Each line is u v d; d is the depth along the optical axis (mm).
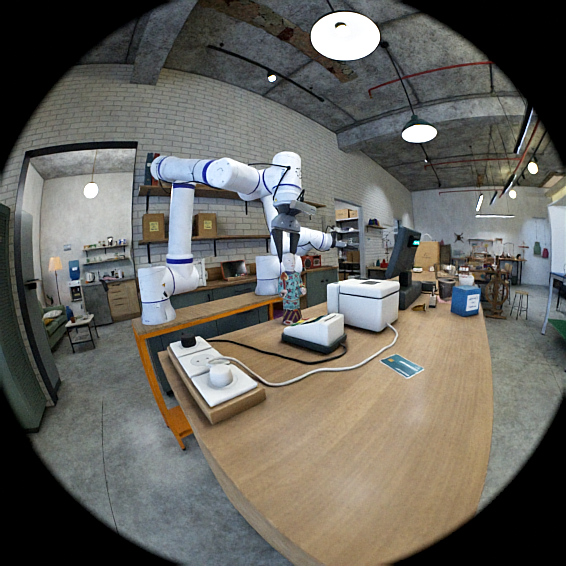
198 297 1580
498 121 1260
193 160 661
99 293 3062
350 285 587
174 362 388
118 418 1038
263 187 676
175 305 1453
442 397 235
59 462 399
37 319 1031
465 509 56
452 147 2935
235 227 2133
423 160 3935
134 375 1680
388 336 500
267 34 1054
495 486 278
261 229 2359
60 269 2563
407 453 160
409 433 190
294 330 507
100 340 2442
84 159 2330
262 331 615
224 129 1889
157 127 1407
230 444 207
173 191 940
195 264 1557
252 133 2131
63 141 808
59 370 1379
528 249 3639
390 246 5102
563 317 1285
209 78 1610
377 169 4551
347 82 1818
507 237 4252
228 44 1131
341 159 3405
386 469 147
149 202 1513
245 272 1983
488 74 745
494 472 361
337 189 3331
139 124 1279
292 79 1823
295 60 1472
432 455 143
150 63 912
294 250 681
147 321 888
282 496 133
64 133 786
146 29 504
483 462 96
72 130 836
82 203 2952
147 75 1052
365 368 370
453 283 698
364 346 464
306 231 1103
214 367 304
